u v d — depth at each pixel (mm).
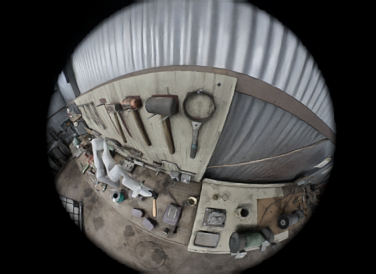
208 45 205
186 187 806
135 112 324
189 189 791
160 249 589
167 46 235
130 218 469
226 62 237
